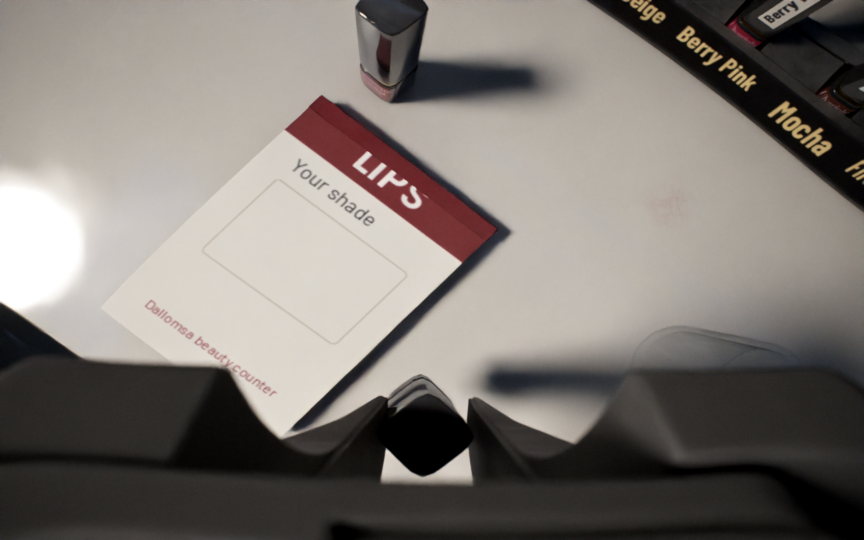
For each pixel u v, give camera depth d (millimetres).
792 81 228
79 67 219
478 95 235
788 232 251
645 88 242
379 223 222
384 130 232
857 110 232
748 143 248
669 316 246
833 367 256
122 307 213
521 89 237
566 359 242
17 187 218
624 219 243
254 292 218
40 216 219
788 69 228
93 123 220
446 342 237
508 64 236
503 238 238
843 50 230
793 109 233
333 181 220
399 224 223
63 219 220
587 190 241
